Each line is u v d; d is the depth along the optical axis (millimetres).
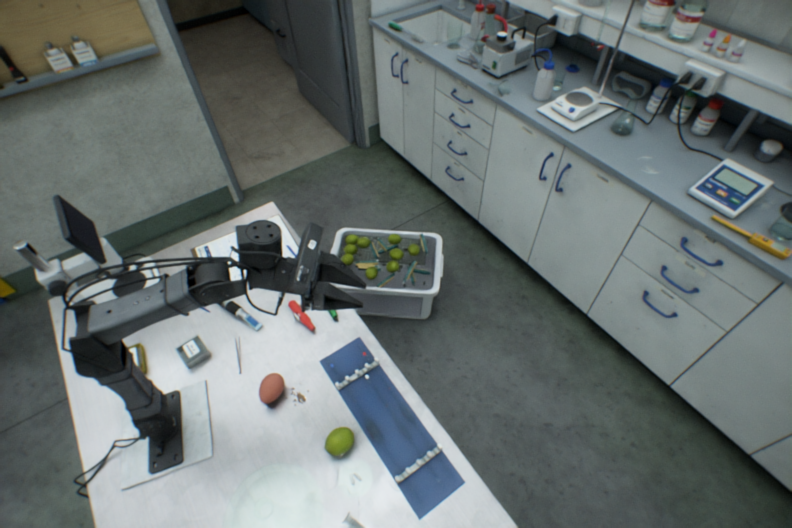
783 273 1268
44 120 1960
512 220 2263
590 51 2101
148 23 1956
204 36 4465
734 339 1520
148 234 2614
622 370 2042
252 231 707
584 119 1761
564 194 1874
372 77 2833
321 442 1041
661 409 1921
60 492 1766
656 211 1544
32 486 1782
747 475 1745
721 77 1474
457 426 1895
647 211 1574
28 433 1921
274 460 1017
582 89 1907
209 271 725
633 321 1880
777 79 1395
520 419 1908
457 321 2233
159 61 2075
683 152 1632
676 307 1661
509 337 2167
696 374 1729
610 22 1720
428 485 972
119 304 726
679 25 1536
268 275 752
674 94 1871
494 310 2270
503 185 2192
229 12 4705
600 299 1988
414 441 1033
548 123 1773
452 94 2135
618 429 1871
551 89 1849
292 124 3408
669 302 1677
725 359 1587
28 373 2105
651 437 1847
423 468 995
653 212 1555
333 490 974
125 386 826
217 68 4021
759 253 1314
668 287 1649
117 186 2331
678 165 1585
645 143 1673
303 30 3062
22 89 1769
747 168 1565
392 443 1032
